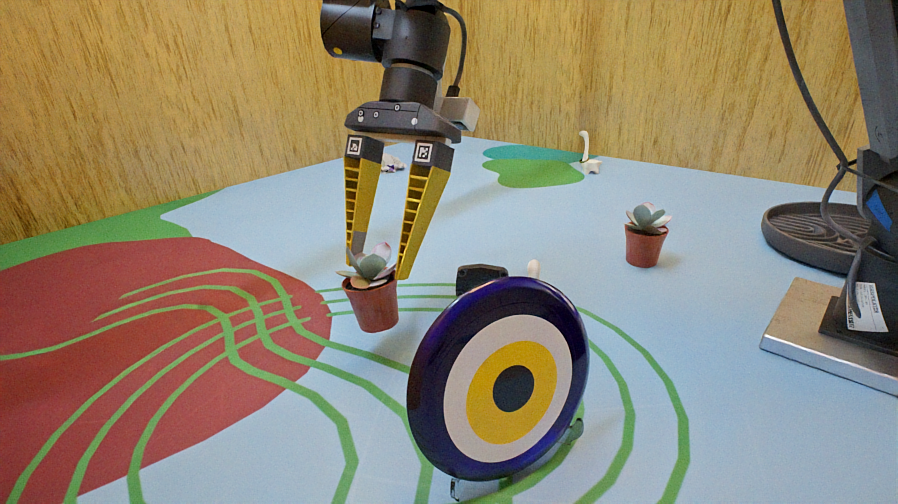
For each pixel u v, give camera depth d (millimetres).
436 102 453
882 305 405
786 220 680
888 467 327
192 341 510
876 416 369
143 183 931
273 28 1029
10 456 377
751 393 398
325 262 673
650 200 835
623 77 1029
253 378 449
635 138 1058
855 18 345
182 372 463
